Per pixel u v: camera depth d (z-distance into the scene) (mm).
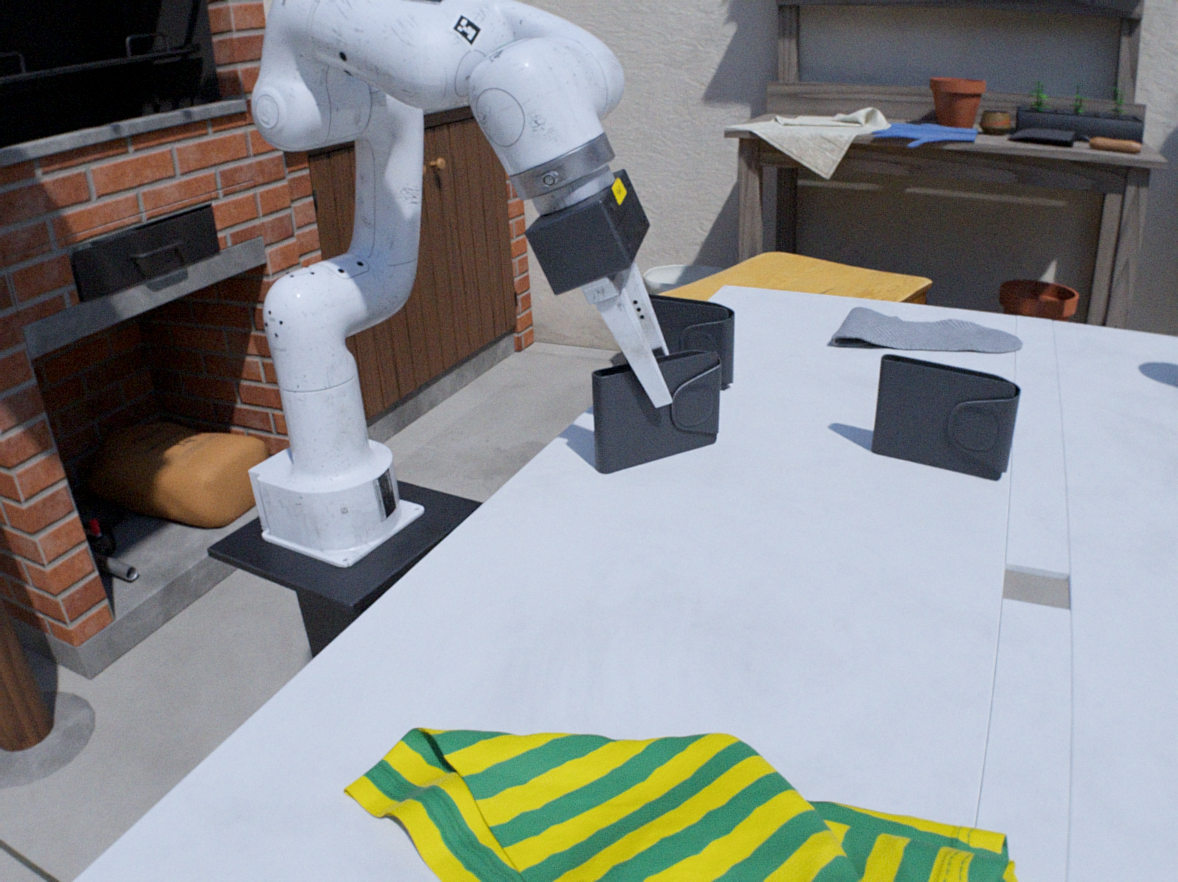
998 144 1819
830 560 598
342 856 396
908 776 421
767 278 1904
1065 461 703
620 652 525
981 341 951
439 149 2448
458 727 474
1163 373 862
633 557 615
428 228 2471
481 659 525
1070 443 731
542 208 644
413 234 888
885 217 2468
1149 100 2018
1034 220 2286
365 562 895
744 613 552
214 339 2043
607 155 627
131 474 1924
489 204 2734
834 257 2584
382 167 848
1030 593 1687
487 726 474
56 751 1398
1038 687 468
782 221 2526
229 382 2083
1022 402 812
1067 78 2089
